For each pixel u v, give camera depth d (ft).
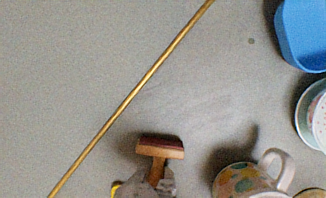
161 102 0.937
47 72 0.952
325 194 0.917
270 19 0.862
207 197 0.981
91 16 0.907
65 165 1.005
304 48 0.851
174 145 0.874
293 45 0.853
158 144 0.866
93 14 0.906
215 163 0.957
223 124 0.932
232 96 0.914
